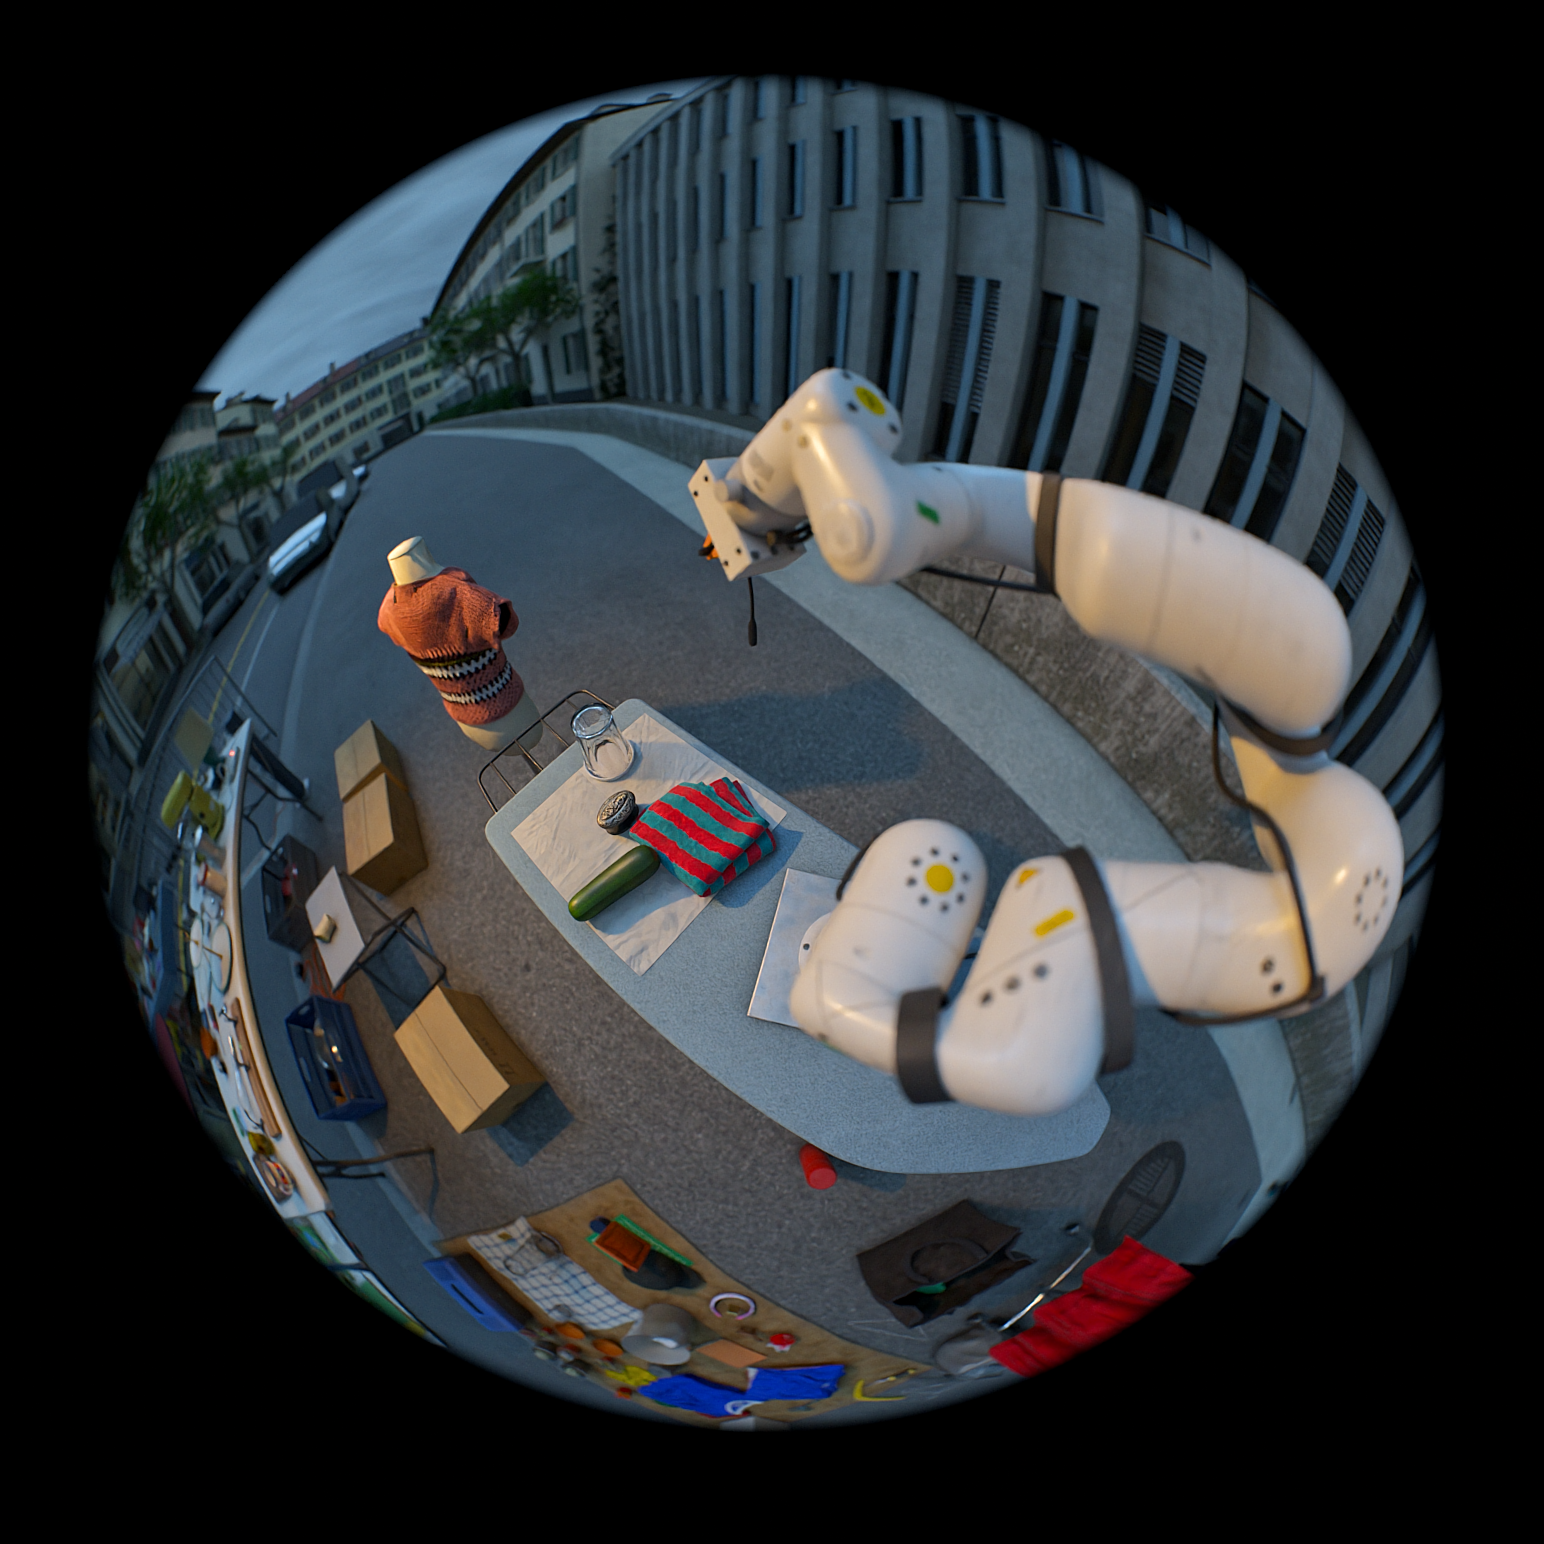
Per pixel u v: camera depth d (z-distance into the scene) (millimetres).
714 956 513
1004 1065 133
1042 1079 121
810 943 502
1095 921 156
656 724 733
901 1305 327
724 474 314
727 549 339
